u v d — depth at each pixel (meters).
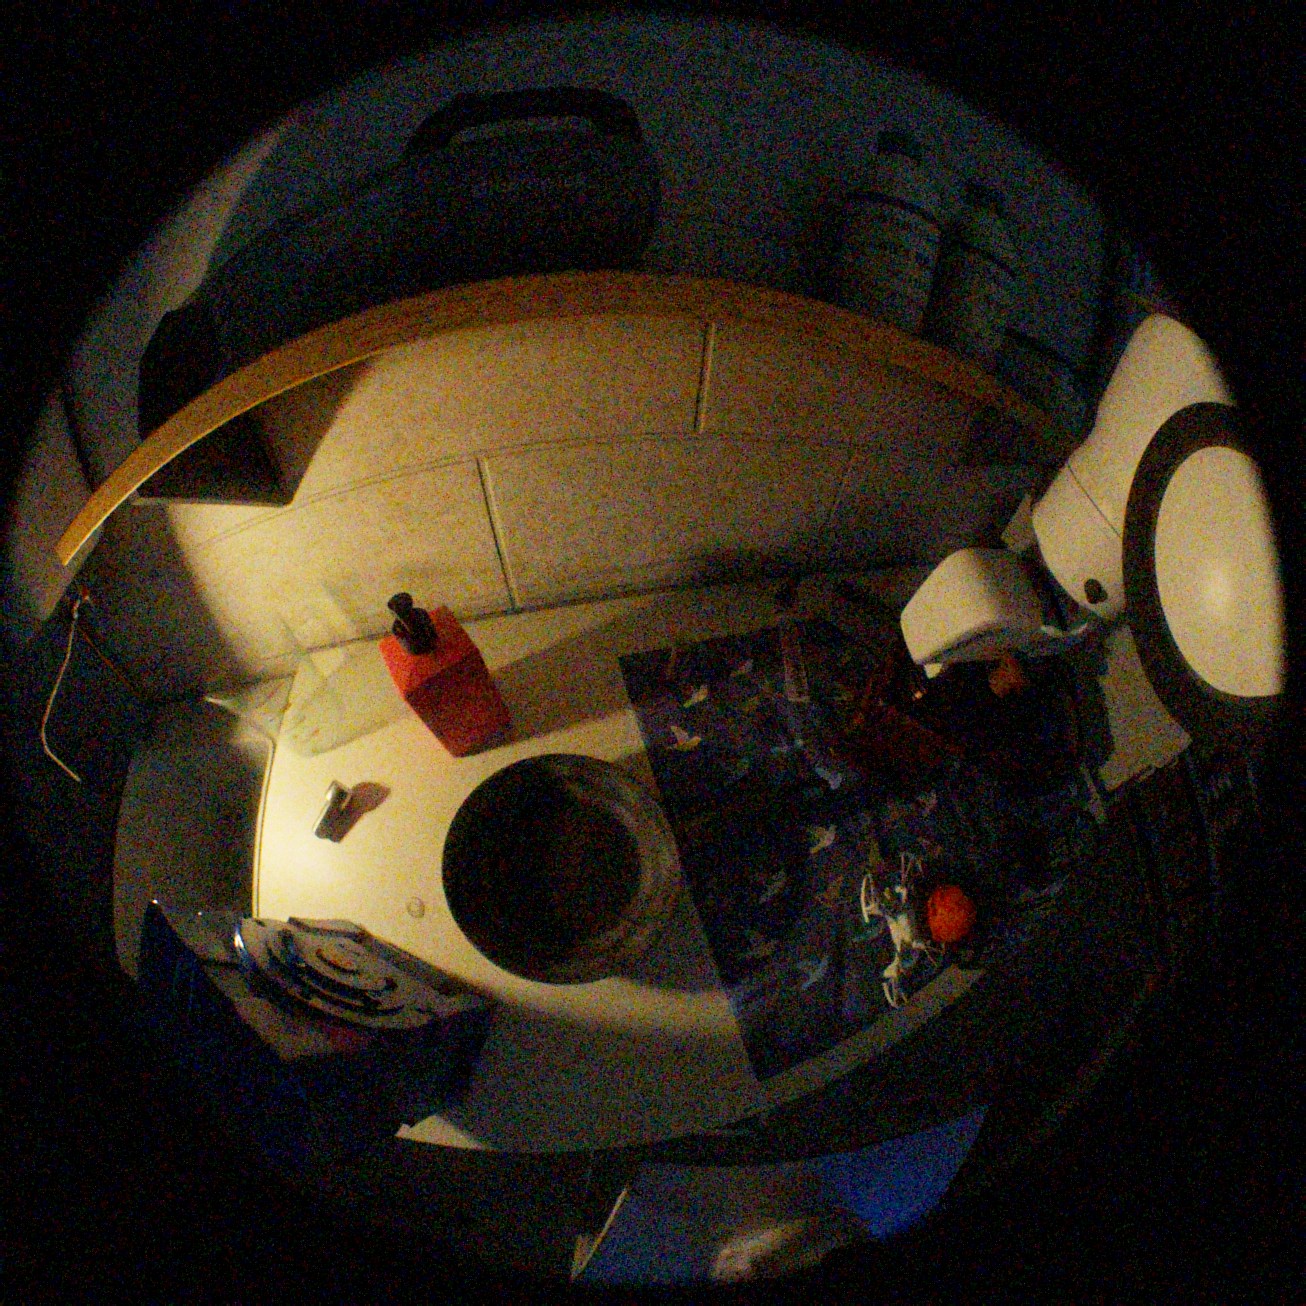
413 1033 0.122
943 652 0.195
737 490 0.438
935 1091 0.171
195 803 0.454
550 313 0.114
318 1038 0.071
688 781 0.369
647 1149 0.154
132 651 0.282
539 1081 0.178
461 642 0.308
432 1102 0.114
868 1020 0.204
